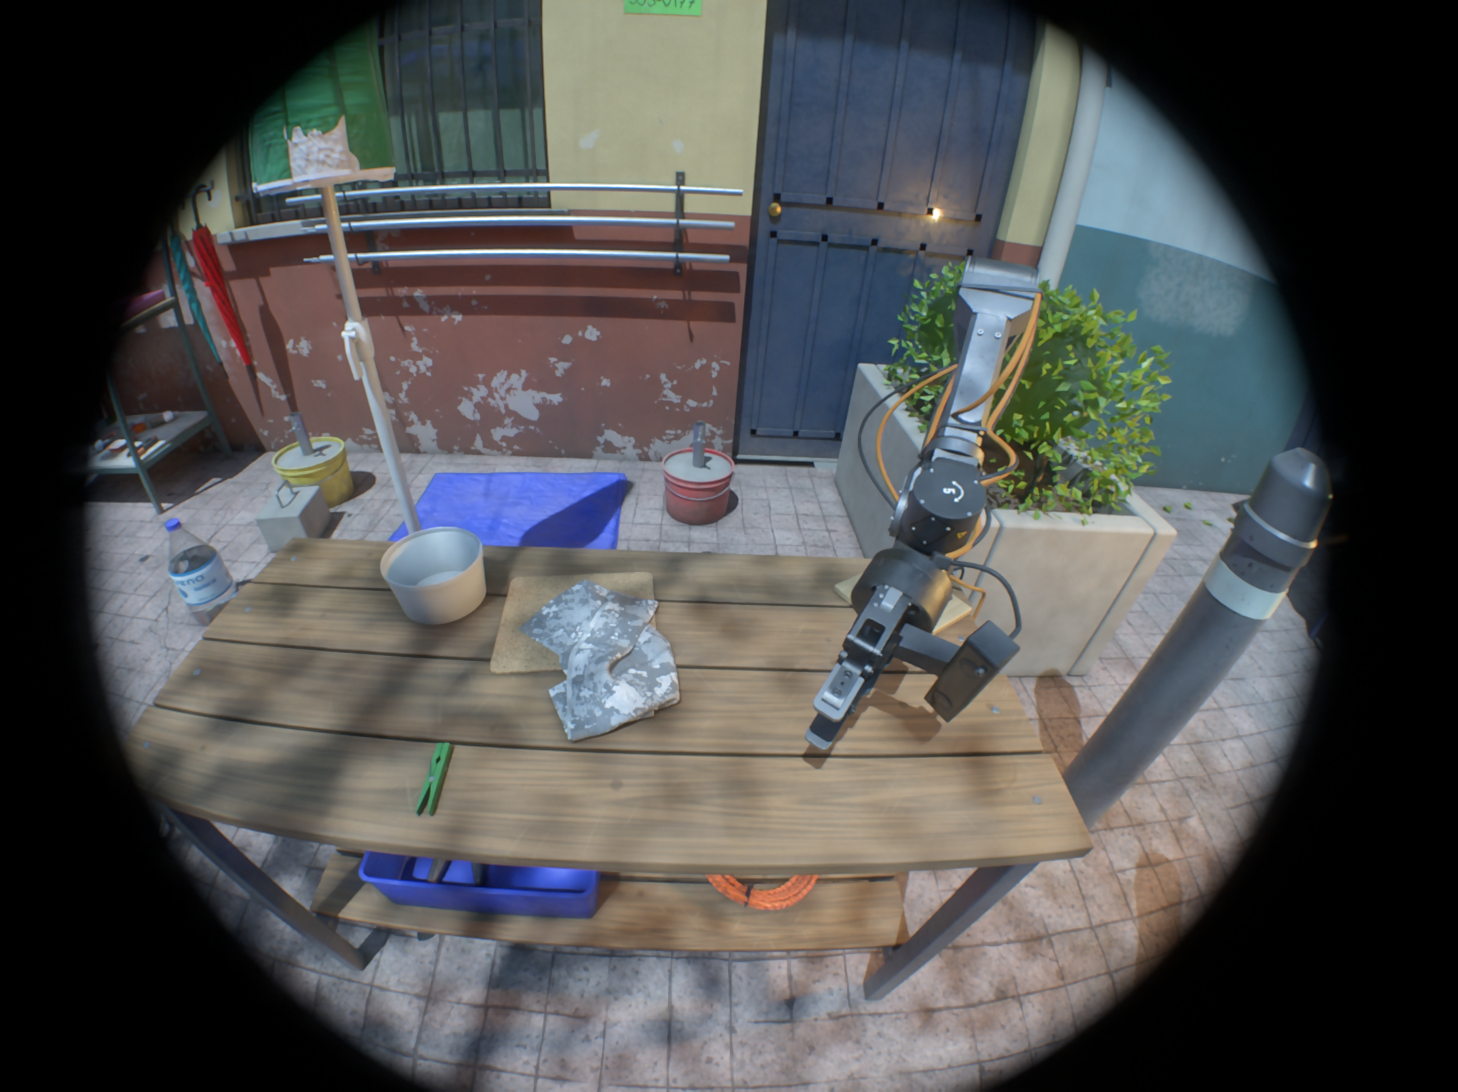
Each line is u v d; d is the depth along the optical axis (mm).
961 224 1898
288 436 2307
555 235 1861
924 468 486
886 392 1786
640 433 2323
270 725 516
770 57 1598
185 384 2132
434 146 1689
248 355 1965
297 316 1993
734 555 786
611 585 713
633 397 2227
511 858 435
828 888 839
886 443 1704
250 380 2142
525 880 823
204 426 2109
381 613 653
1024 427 1265
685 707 567
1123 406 1088
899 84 1628
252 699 532
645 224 1764
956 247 1941
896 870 451
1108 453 1172
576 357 2127
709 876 834
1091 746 1010
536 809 467
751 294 2063
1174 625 831
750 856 443
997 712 574
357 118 754
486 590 700
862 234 1931
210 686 538
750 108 1631
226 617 625
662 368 2156
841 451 2228
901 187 1831
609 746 525
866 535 1870
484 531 1903
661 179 1760
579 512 2029
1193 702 814
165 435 1960
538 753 513
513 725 537
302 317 1997
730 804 482
